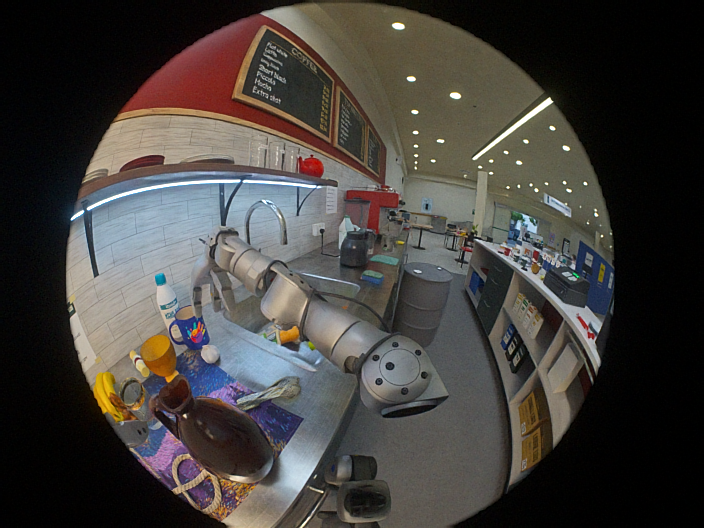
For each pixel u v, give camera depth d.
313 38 0.547
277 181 0.705
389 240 1.383
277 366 0.400
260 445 0.145
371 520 0.122
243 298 0.675
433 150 5.032
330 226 1.563
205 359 0.348
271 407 0.296
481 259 2.613
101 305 0.192
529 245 3.927
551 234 6.520
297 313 0.251
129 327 0.295
